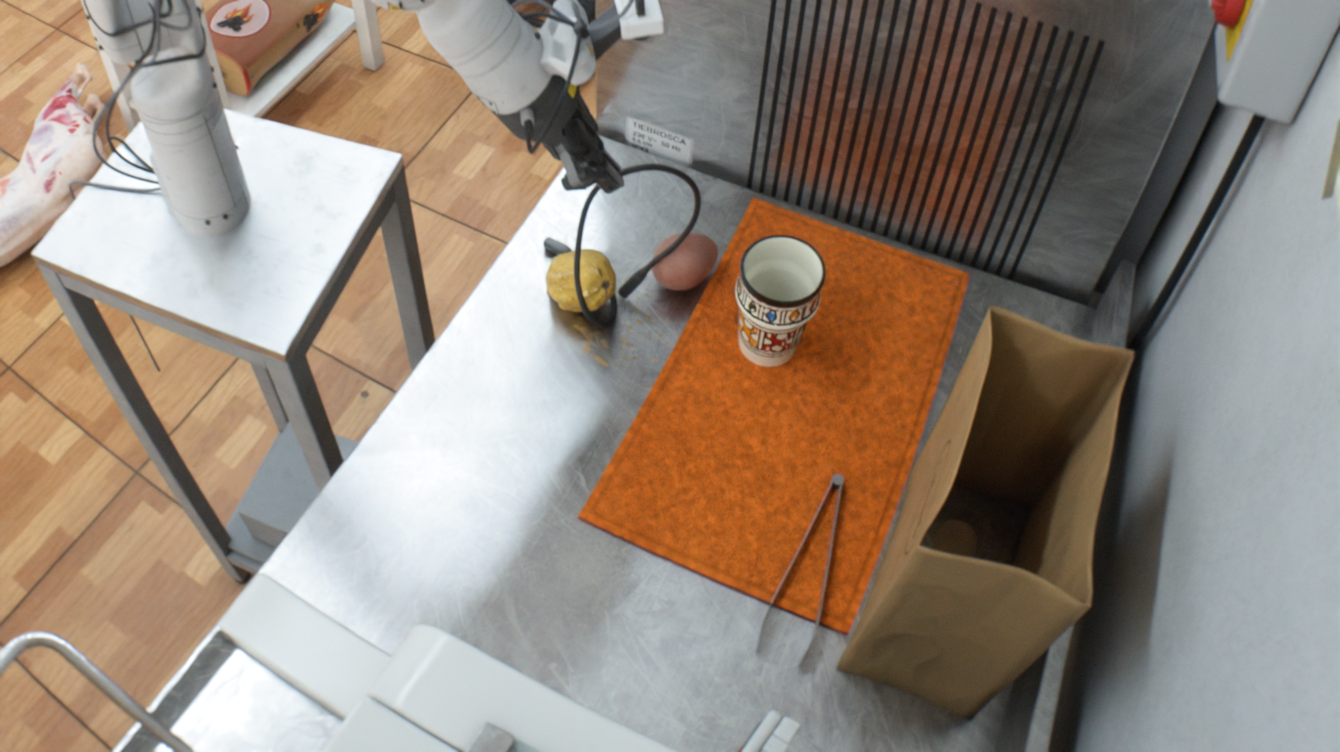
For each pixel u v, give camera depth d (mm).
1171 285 818
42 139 2363
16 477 1811
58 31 3021
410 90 2724
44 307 2170
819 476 872
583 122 930
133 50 946
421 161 2511
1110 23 829
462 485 900
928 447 819
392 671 480
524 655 762
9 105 2749
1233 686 435
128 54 947
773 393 951
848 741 671
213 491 1806
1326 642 374
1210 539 534
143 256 1093
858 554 803
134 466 1847
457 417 961
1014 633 578
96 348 1188
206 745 578
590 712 451
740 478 880
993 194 1001
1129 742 526
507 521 868
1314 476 433
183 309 1033
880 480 860
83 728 1408
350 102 2697
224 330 1010
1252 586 455
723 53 1103
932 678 672
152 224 1131
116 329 2123
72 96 2520
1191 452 633
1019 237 1010
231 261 1085
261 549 1565
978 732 659
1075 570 561
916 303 1019
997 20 897
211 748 576
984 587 571
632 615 786
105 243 1109
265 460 1722
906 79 989
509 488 895
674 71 1157
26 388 1990
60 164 2299
